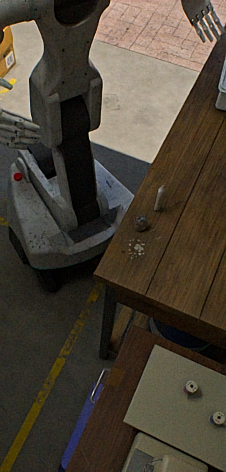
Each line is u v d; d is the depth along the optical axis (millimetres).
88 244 1766
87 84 1228
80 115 1326
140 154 2434
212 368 1088
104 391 1056
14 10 906
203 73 1456
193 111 1367
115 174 2360
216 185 1223
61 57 1086
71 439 1296
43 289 2017
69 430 1717
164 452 931
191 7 1259
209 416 965
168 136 1312
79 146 1423
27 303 1981
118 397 1050
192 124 1339
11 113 2578
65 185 1527
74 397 1780
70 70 1143
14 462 1658
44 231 1728
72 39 1053
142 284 1067
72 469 971
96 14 1024
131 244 1123
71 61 1116
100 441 1001
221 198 1200
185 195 1204
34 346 1883
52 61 1130
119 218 1801
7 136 798
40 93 1196
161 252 1113
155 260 1101
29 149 1838
